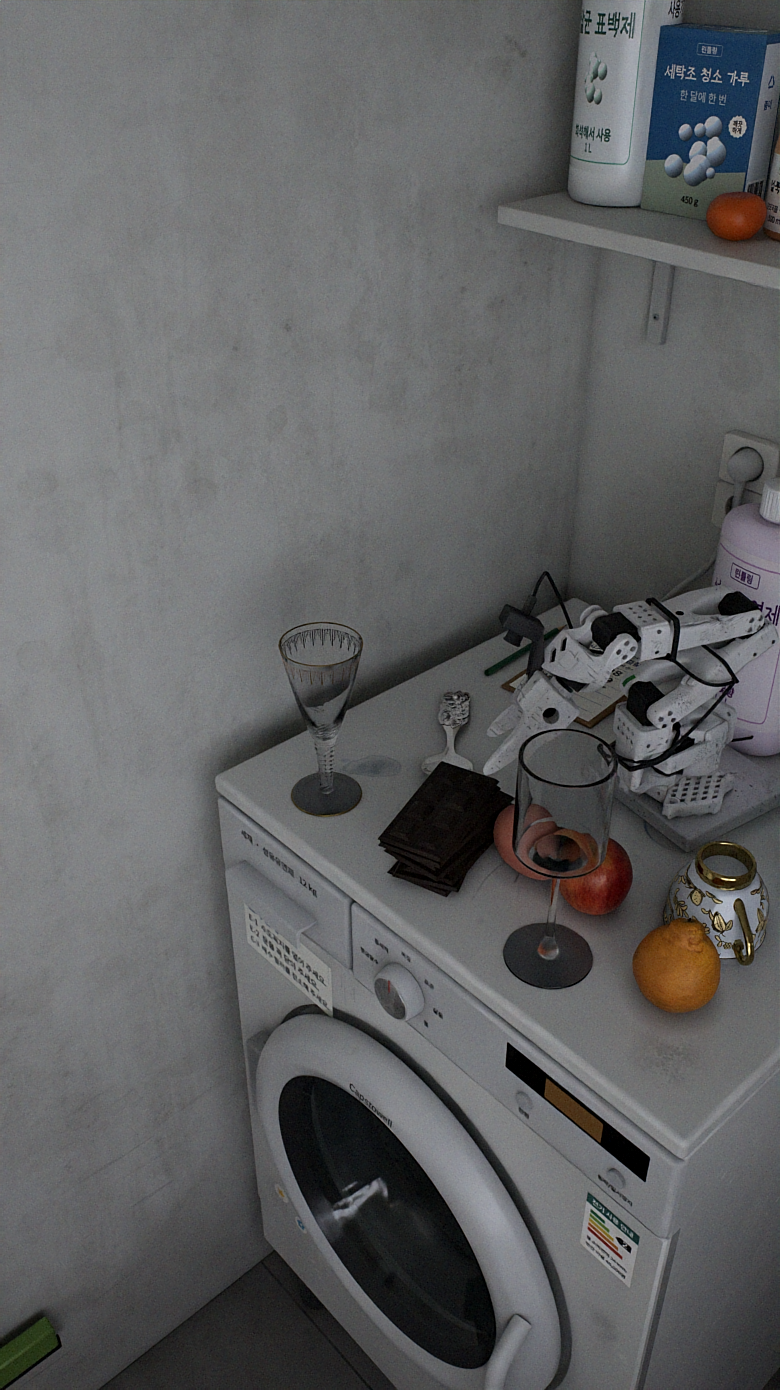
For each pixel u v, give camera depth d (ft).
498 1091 3.441
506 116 4.011
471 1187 3.586
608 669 3.426
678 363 4.541
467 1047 3.479
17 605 3.517
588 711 4.389
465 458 4.592
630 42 3.655
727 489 4.535
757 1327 4.431
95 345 3.338
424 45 3.667
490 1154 3.708
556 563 5.297
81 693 3.812
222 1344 5.750
